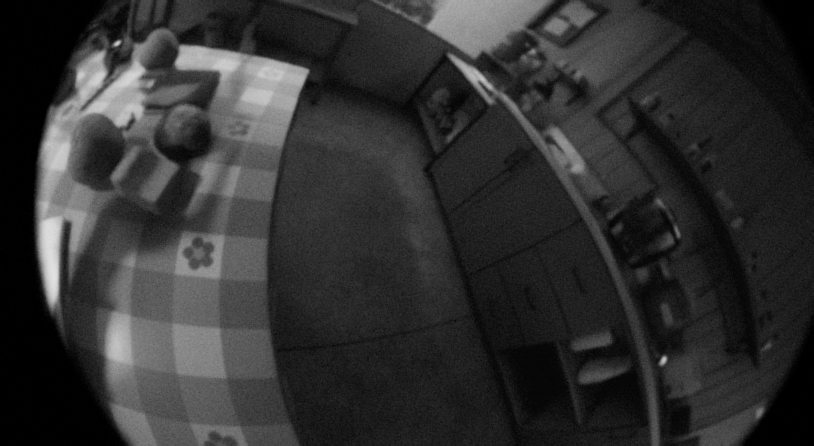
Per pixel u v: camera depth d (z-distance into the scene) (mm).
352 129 1630
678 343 681
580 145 1415
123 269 89
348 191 1294
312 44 1455
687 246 796
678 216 864
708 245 670
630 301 629
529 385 1015
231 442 74
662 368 545
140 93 150
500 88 1943
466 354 1109
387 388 777
